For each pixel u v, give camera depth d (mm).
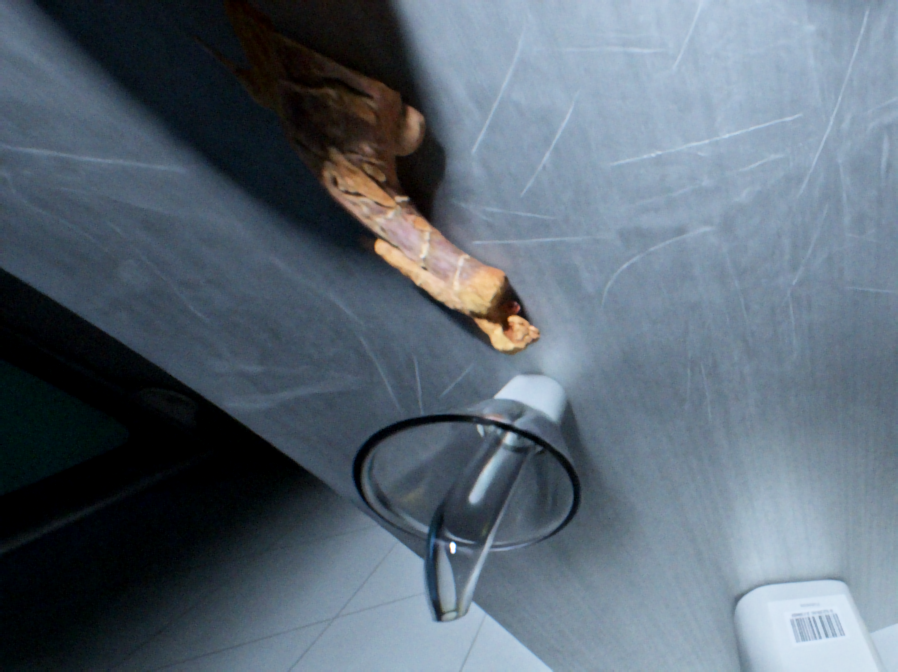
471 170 120
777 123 133
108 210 112
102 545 719
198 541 702
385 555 626
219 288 123
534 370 156
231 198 114
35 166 108
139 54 102
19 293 733
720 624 297
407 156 116
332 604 560
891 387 212
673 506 217
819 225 155
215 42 102
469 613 521
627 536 220
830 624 263
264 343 132
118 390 732
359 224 121
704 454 203
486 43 109
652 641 285
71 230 113
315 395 143
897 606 362
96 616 596
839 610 275
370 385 145
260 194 115
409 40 106
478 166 120
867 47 130
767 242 153
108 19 99
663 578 249
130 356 795
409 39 106
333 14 102
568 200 130
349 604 556
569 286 143
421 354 143
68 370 706
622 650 281
